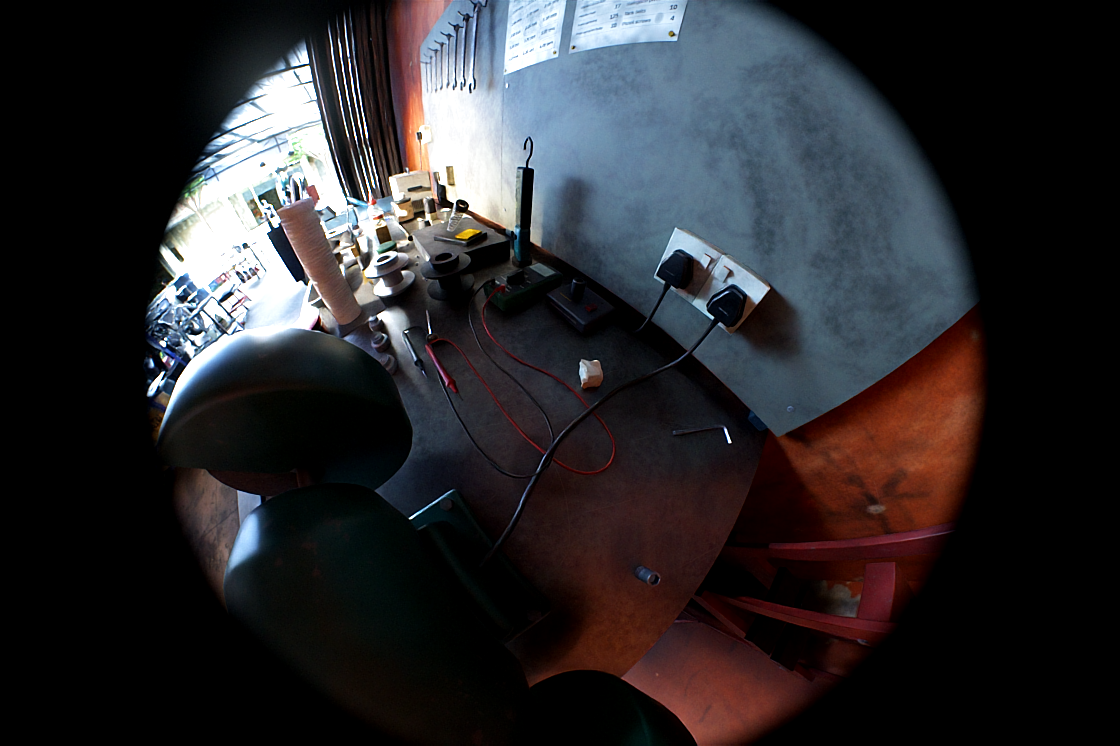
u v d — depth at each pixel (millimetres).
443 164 660
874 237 76
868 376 127
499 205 544
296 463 72
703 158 173
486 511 204
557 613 145
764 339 239
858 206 76
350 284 401
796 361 210
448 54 224
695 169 189
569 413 292
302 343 71
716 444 288
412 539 87
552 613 145
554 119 264
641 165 235
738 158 144
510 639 111
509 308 390
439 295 372
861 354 130
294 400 60
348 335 308
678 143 180
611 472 251
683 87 122
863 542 76
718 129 136
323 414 78
